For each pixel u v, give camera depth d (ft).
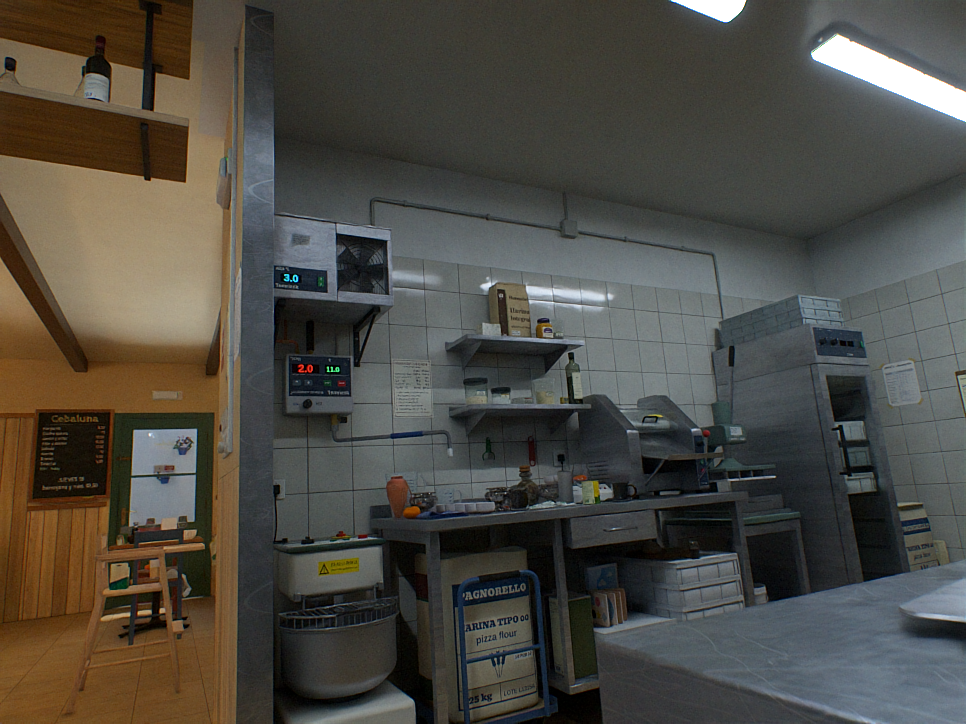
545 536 8.755
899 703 0.578
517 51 8.335
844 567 10.626
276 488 8.644
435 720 7.006
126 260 14.229
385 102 9.211
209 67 8.225
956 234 12.910
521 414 10.613
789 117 10.351
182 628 11.542
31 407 21.870
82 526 21.822
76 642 16.193
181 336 20.672
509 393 10.092
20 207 11.512
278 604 7.625
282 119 9.443
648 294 12.938
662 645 0.838
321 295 8.392
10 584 20.580
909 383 13.636
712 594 9.250
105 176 10.671
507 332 10.500
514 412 10.269
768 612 0.989
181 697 10.714
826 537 10.934
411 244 10.583
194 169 10.649
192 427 24.117
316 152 10.129
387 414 9.739
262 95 7.095
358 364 9.617
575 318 11.899
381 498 9.411
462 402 10.394
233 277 7.275
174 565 19.792
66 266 14.327
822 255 15.576
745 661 0.741
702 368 13.213
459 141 10.370
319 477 9.052
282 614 6.875
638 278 12.902
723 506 10.019
